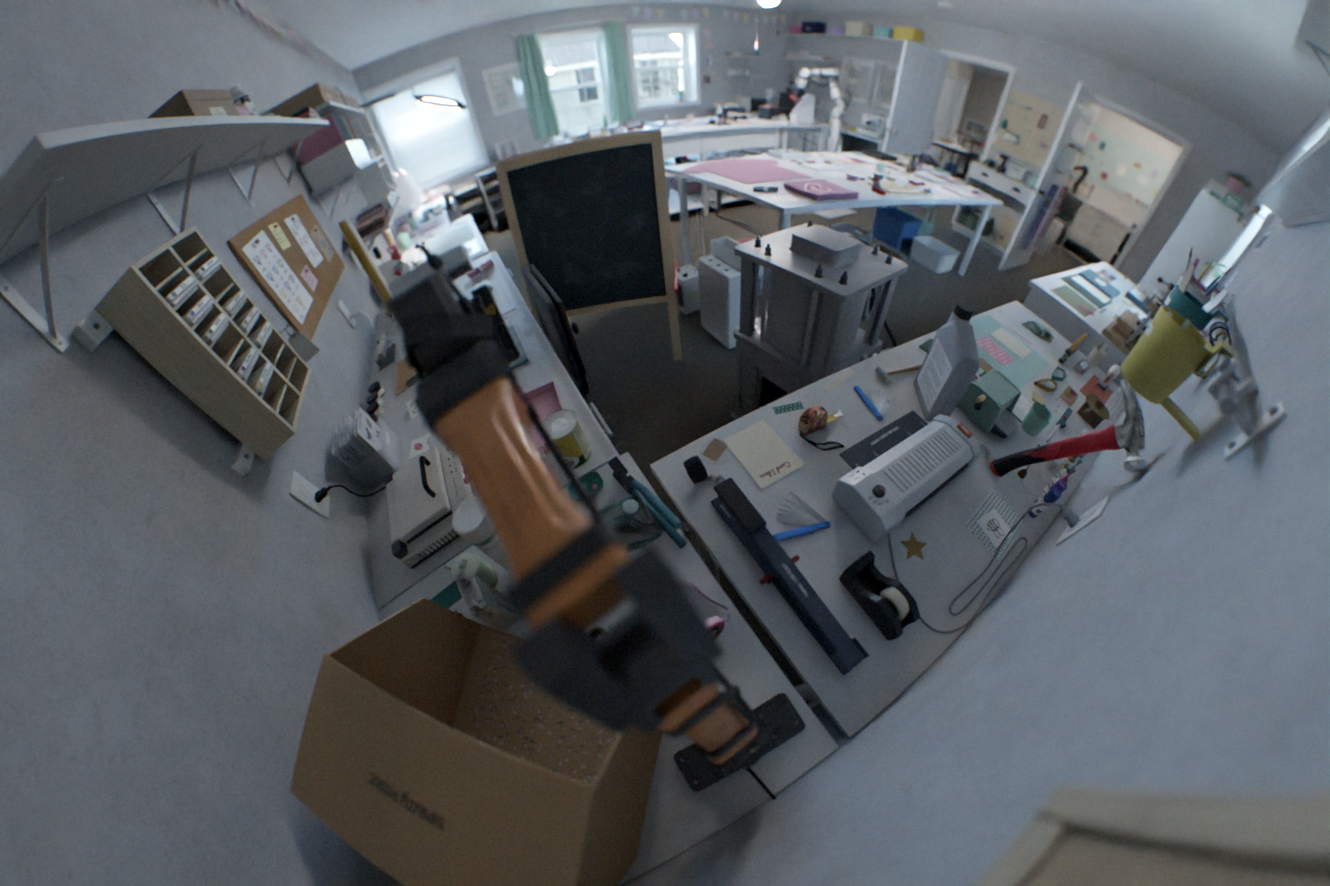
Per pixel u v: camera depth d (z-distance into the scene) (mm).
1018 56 1545
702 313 2037
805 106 2474
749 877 278
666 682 228
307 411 567
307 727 246
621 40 2306
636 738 384
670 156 2415
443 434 208
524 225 1292
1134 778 97
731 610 633
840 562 672
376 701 272
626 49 2472
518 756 507
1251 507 126
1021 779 167
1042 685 242
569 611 183
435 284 220
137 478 139
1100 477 613
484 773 256
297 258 565
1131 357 301
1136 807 75
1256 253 342
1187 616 138
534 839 234
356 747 247
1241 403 199
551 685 164
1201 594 136
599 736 532
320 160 587
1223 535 144
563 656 164
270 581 346
